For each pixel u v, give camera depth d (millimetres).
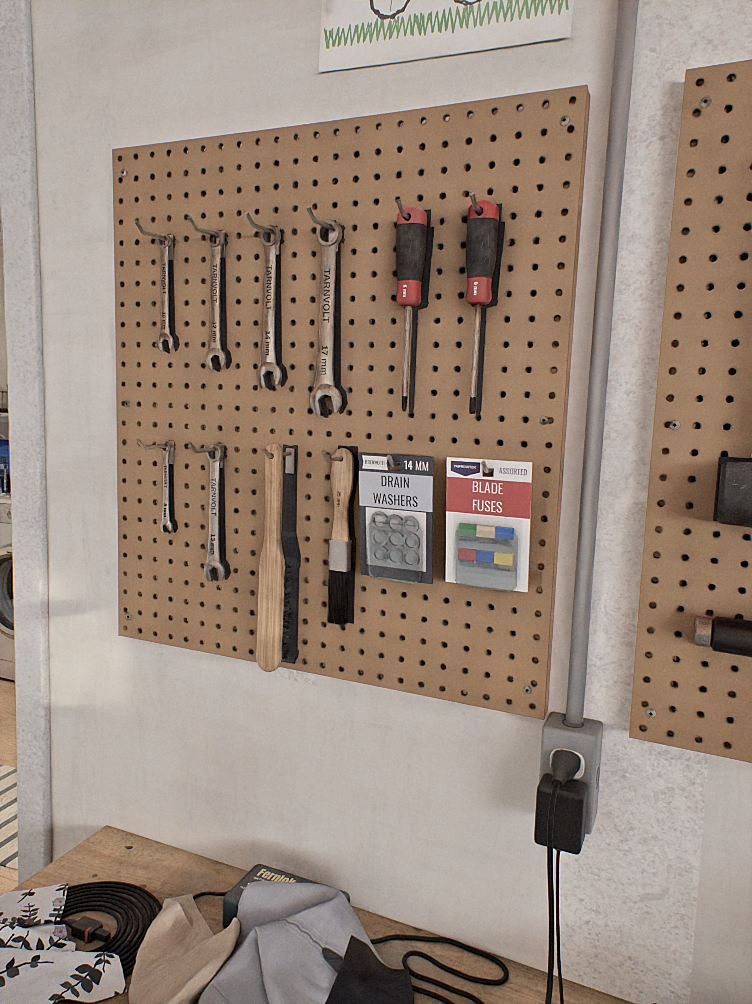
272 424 903
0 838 2609
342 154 831
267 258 868
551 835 691
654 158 727
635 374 753
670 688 747
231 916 890
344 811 946
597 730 776
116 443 1037
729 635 677
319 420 876
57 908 924
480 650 824
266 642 882
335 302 852
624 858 808
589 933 832
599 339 741
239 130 908
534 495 782
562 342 755
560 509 793
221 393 928
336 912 843
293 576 912
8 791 2912
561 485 786
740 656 718
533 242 757
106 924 909
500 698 820
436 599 839
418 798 902
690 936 788
